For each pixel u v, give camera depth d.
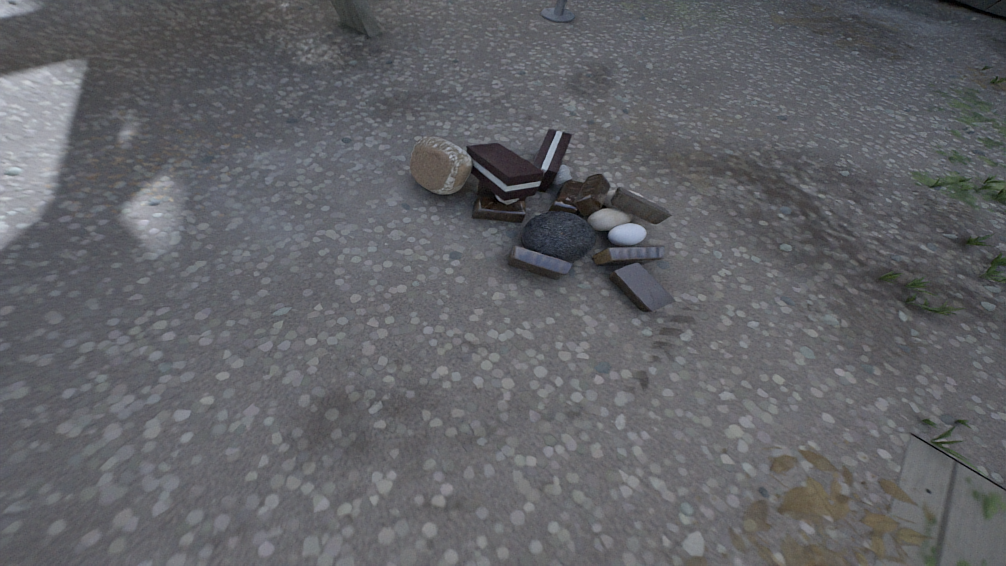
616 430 0.260
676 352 0.299
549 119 0.475
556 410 0.265
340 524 0.217
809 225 0.398
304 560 0.207
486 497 0.231
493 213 0.347
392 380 0.268
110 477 0.222
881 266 0.372
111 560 0.201
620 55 0.594
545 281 0.329
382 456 0.239
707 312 0.323
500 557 0.214
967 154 0.505
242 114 0.431
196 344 0.272
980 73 0.663
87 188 0.349
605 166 0.429
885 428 0.276
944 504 0.250
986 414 0.289
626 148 0.452
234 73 0.479
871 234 0.398
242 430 0.242
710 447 0.259
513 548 0.217
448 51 0.557
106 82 0.446
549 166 0.348
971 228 0.417
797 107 0.543
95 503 0.214
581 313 0.313
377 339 0.285
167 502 0.217
